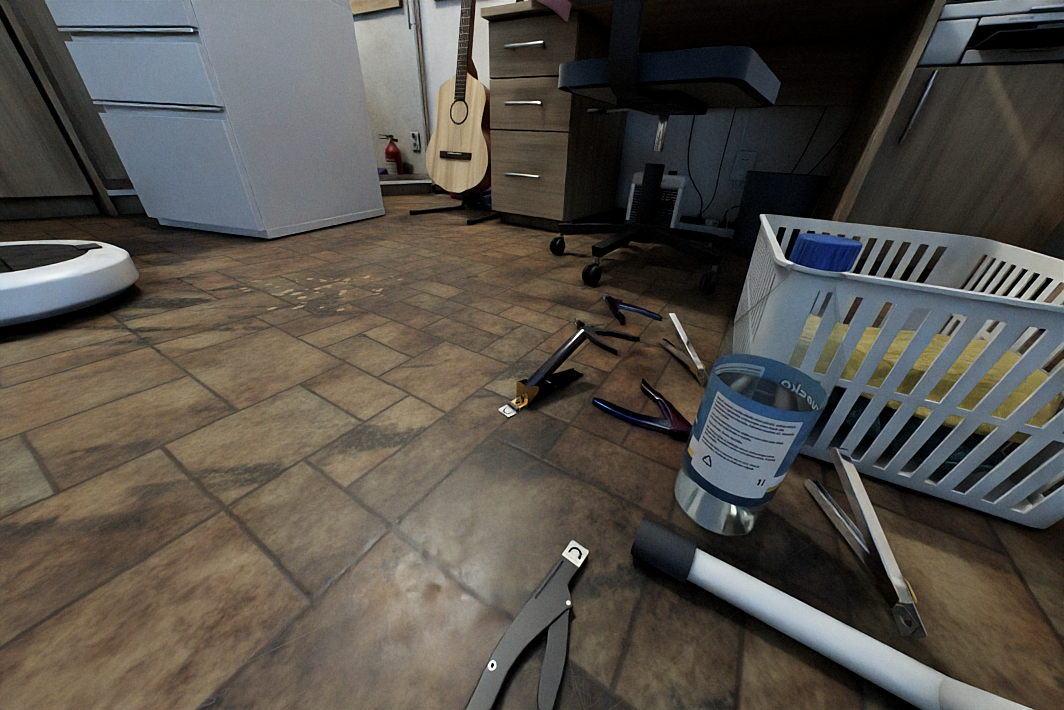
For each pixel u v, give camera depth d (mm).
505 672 221
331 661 228
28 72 1079
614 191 1841
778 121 1456
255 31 984
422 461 376
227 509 315
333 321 652
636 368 568
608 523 325
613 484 364
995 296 276
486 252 1153
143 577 264
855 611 272
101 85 978
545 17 1185
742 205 1282
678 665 236
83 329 575
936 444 391
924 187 1011
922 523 344
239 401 443
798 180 1121
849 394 361
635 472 379
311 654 230
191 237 1104
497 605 261
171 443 377
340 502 328
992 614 275
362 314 686
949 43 923
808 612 244
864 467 388
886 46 1148
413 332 632
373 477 354
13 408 409
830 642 233
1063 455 306
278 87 1069
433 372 525
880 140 902
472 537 306
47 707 202
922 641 257
